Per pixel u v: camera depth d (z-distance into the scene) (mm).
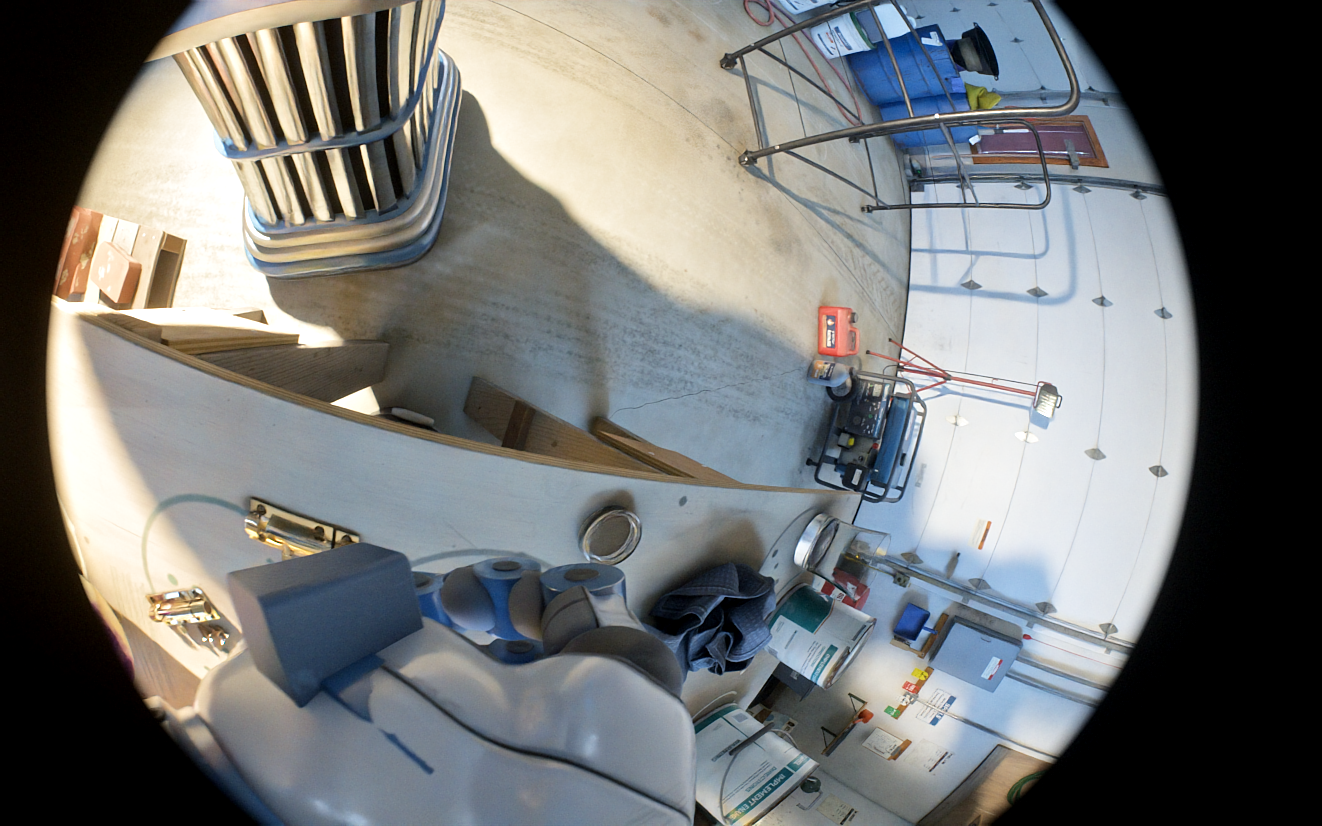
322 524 135
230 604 97
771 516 328
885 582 2002
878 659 1750
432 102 477
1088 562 701
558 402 1004
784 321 1465
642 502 239
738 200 1240
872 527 2216
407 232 582
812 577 430
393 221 534
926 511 1901
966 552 1534
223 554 99
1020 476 1355
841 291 1722
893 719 1371
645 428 1167
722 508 284
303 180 326
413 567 165
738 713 379
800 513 361
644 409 1154
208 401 96
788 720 1944
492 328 881
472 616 86
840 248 1682
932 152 2231
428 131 508
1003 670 875
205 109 120
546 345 962
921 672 1398
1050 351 1289
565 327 982
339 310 672
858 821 835
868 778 1176
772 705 2197
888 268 2118
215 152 366
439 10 274
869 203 1883
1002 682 870
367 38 158
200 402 93
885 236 2062
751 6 1159
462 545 179
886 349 2209
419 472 164
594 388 1054
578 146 904
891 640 1686
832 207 1611
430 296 788
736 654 253
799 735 1865
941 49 1068
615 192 988
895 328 2290
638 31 905
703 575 270
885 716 1436
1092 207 854
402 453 158
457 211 781
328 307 655
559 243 933
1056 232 1202
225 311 343
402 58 221
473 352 866
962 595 1404
